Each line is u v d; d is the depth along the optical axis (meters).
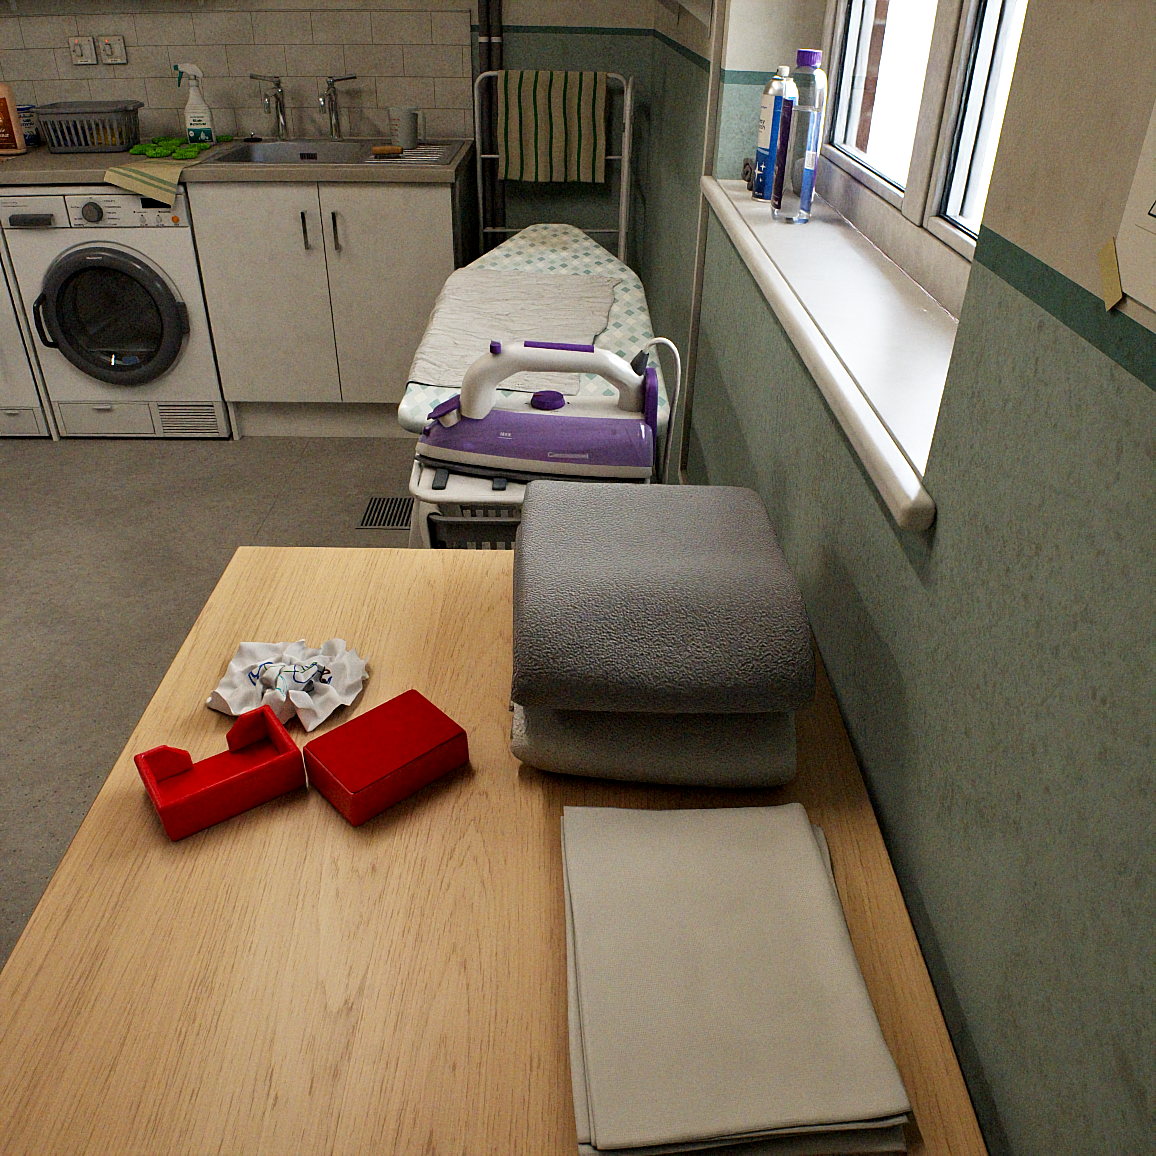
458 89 3.144
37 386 3.108
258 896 0.636
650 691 0.676
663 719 0.733
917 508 0.652
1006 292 0.549
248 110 3.166
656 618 0.698
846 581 0.870
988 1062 0.551
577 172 3.217
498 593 0.955
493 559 1.009
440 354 1.391
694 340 1.914
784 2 1.533
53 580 2.472
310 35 3.043
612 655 0.680
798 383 1.064
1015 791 0.530
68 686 2.110
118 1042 0.542
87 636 2.270
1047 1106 0.479
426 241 2.853
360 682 0.812
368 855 0.669
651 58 3.106
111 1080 0.522
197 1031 0.551
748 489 0.892
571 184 3.328
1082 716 0.461
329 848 0.673
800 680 0.683
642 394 1.081
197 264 2.891
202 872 0.651
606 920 0.610
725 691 0.678
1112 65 0.432
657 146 2.888
